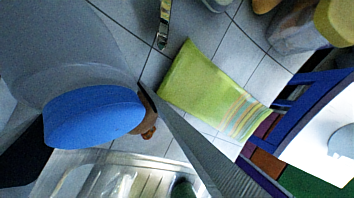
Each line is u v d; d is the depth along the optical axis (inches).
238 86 9.46
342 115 14.88
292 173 30.92
